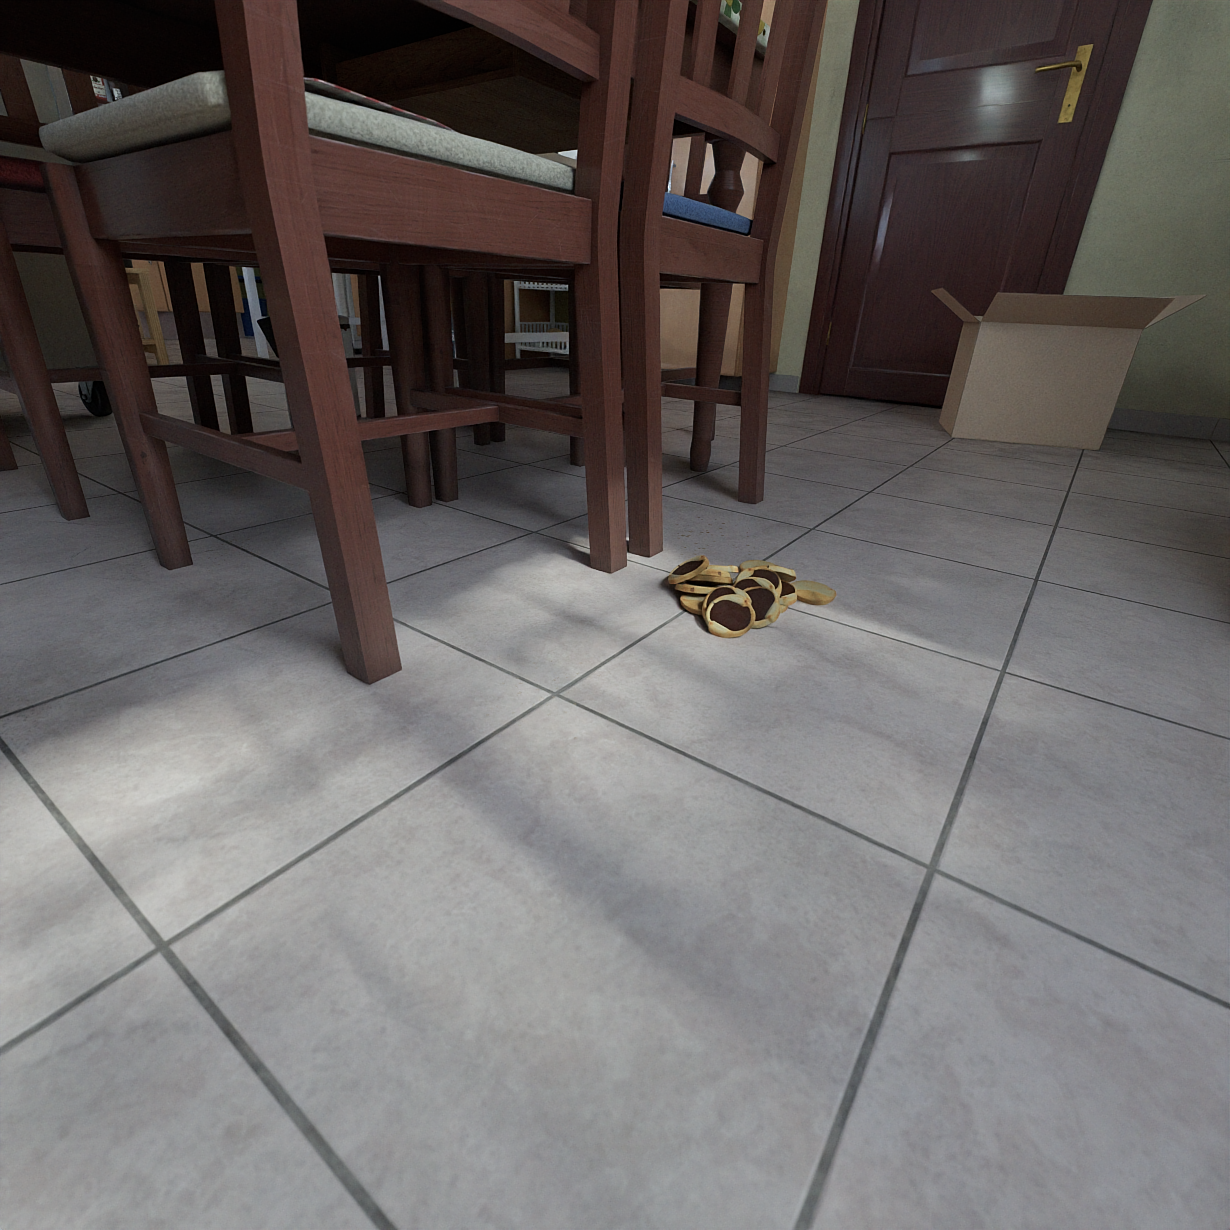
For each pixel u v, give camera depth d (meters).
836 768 0.518
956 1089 0.306
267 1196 0.260
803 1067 0.312
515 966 0.353
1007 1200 0.268
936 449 1.791
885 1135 0.288
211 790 0.467
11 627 0.672
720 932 0.378
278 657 0.639
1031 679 0.660
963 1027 0.333
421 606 0.757
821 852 0.437
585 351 0.778
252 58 0.419
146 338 2.689
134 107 0.508
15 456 1.312
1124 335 1.753
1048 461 1.700
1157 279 2.105
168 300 4.151
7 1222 0.249
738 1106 0.296
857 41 2.356
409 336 0.990
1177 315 2.105
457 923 0.376
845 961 0.364
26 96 1.095
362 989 0.338
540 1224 0.255
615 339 0.779
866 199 2.527
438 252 0.884
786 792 0.490
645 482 0.890
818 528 1.092
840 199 2.551
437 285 0.997
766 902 0.398
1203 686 0.661
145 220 0.585
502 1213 0.258
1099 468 1.644
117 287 0.696
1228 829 0.473
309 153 0.464
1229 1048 0.329
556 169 0.696
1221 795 0.507
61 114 1.451
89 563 0.832
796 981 0.352
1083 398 1.837
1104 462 1.719
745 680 0.635
